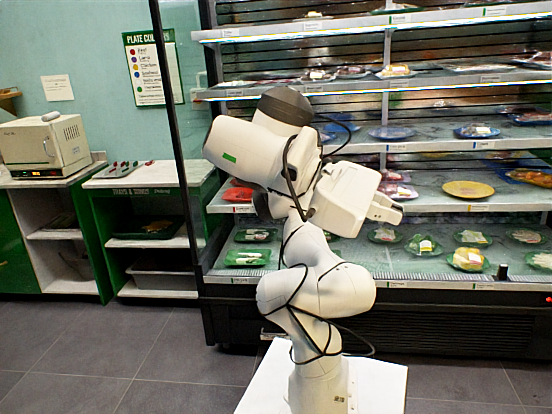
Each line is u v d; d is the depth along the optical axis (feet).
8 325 8.018
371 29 6.373
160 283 8.056
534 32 6.060
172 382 6.344
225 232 7.427
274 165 1.851
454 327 5.884
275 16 6.507
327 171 2.068
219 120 1.974
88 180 7.351
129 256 8.649
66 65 7.859
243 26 5.755
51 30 7.633
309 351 2.754
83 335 7.564
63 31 7.606
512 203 5.569
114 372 6.632
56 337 7.567
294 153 1.687
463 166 7.001
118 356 6.974
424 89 6.802
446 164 7.031
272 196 3.405
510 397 5.645
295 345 2.821
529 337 5.757
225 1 6.530
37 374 6.716
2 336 7.711
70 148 7.516
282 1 6.405
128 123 8.144
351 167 2.096
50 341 7.473
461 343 5.977
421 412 5.527
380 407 3.135
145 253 8.722
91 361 6.909
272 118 2.137
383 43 6.426
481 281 5.506
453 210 5.732
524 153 6.765
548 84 6.306
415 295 5.735
